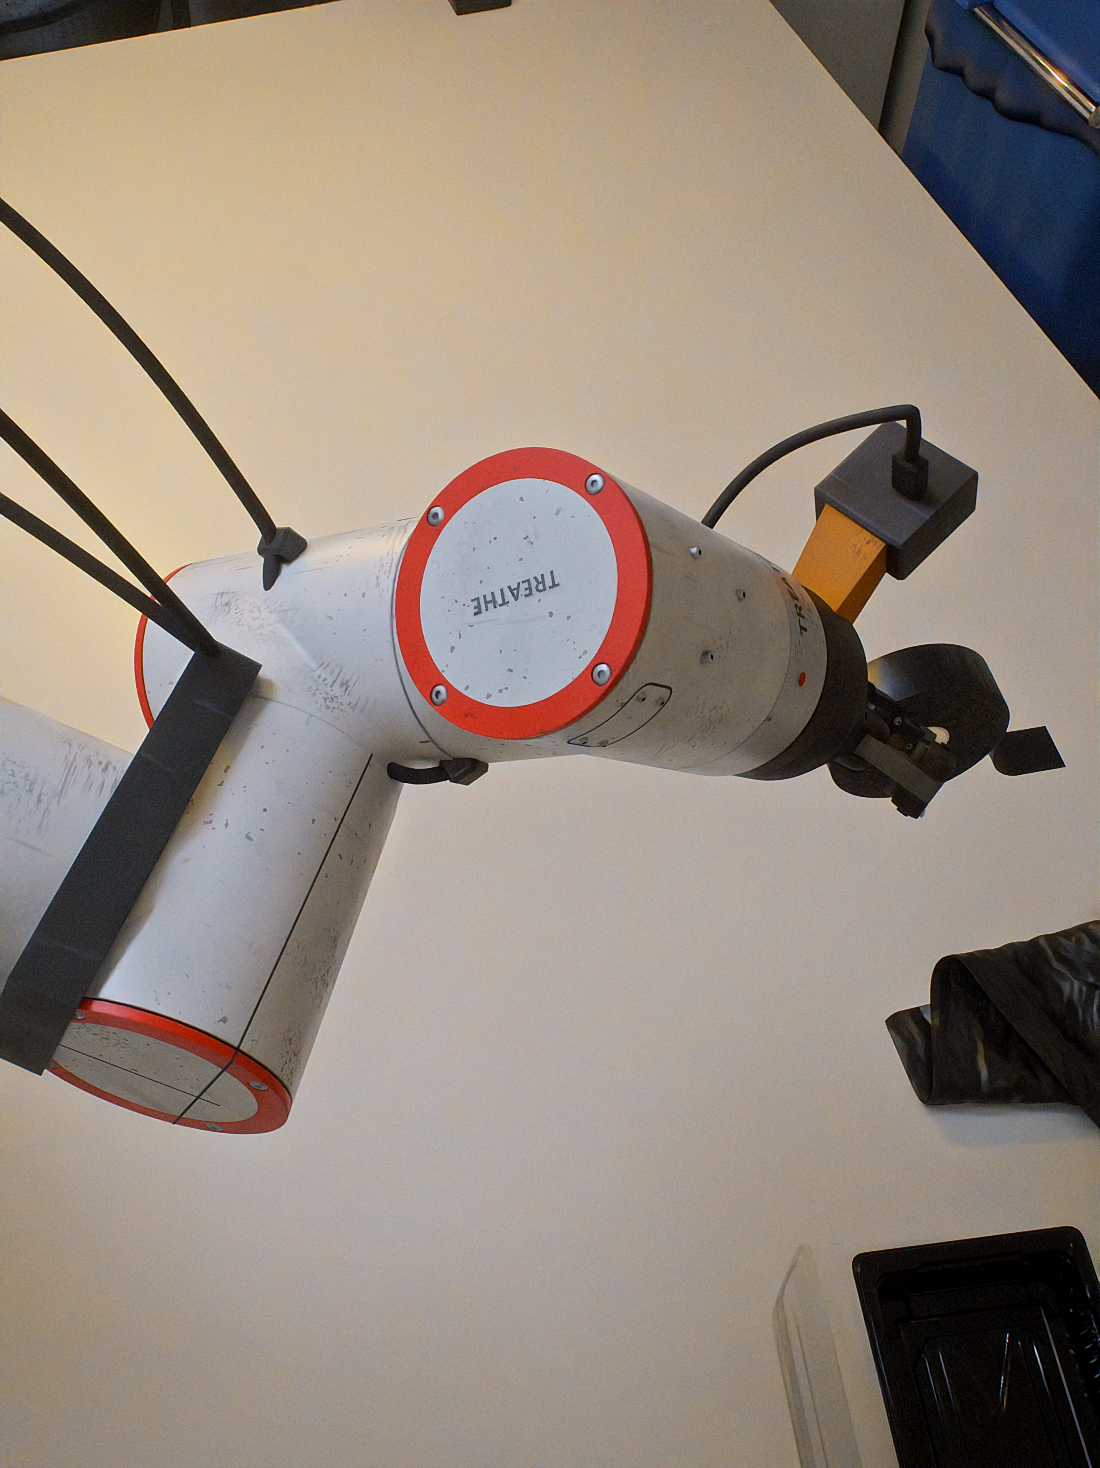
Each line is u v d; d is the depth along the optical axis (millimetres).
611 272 1240
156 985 364
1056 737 961
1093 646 1006
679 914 884
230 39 1450
